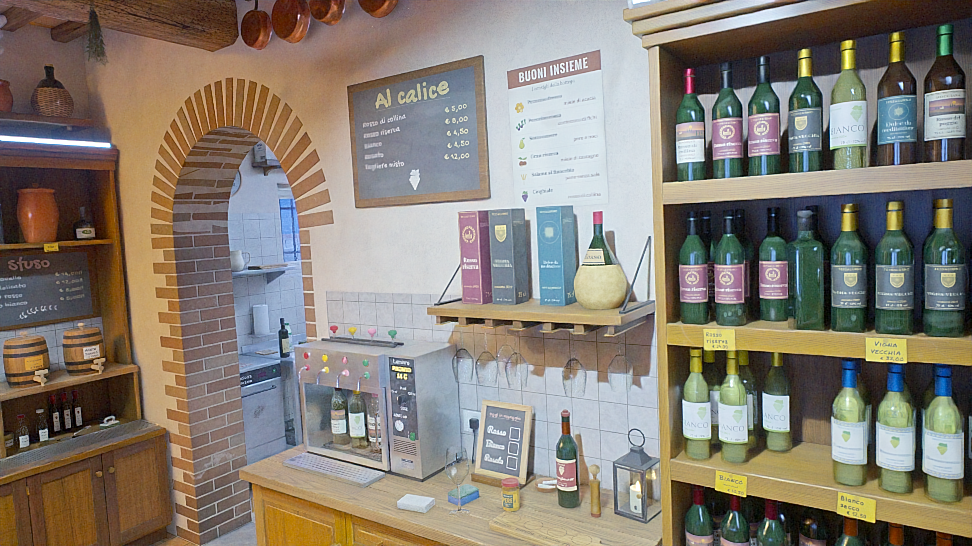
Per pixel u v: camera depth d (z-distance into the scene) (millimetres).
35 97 3623
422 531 1980
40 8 2530
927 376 1613
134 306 3916
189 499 3748
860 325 1454
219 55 3193
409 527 2011
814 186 1432
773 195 1483
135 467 3653
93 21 2474
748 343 1545
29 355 3437
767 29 1507
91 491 3457
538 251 2066
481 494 2178
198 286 3717
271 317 5149
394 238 2631
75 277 3921
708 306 1677
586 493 2144
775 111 1526
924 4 1375
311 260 2939
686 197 1598
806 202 1733
